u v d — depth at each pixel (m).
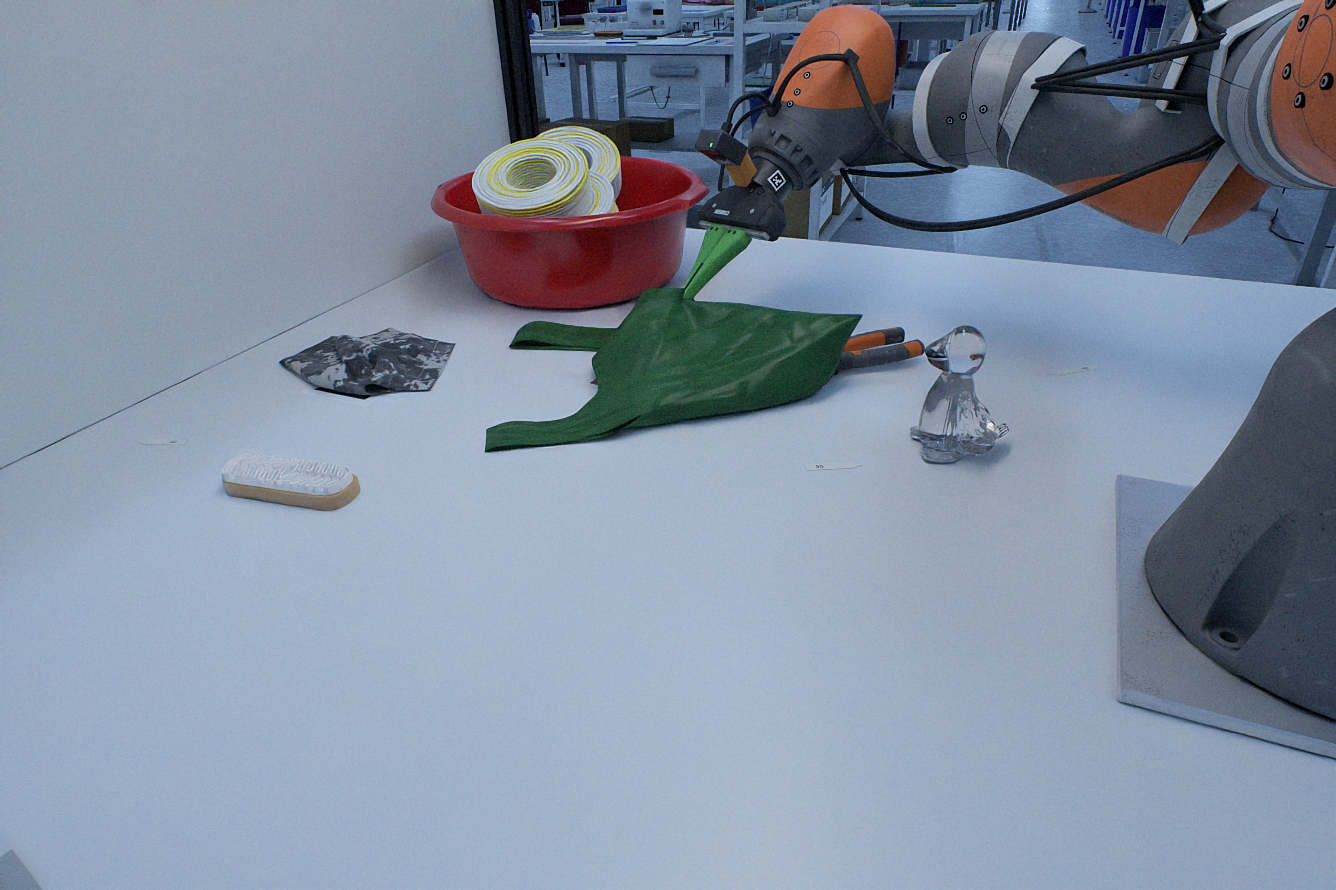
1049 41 0.844
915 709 0.543
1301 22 0.442
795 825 0.474
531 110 1.497
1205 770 0.496
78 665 0.602
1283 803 0.476
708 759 0.514
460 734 0.537
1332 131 0.428
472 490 0.783
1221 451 0.799
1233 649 0.547
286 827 0.483
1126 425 0.847
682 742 0.526
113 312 0.920
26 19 0.795
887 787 0.493
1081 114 0.824
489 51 1.420
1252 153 0.635
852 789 0.493
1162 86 0.787
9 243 0.816
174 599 0.661
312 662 0.597
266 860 0.466
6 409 0.840
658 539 0.708
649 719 0.543
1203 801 0.479
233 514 0.761
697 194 1.155
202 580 0.681
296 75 1.079
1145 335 1.035
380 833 0.478
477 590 0.659
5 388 0.836
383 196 1.257
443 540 0.717
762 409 0.901
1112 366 0.963
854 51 0.938
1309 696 0.513
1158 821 0.469
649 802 0.490
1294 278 3.220
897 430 0.853
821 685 0.563
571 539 0.712
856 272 1.267
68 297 0.874
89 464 0.847
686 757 0.516
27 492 0.805
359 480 0.804
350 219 1.206
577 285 1.131
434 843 0.472
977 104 0.862
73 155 0.854
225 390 0.985
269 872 0.460
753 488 0.770
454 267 1.349
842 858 0.456
